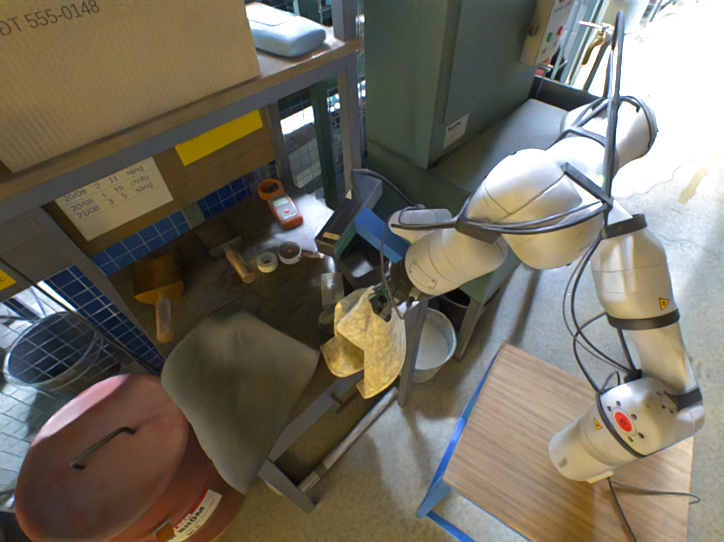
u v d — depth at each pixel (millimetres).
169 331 733
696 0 4637
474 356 1655
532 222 294
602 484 738
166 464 879
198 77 510
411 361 1161
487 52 985
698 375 1578
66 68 406
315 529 1264
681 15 4321
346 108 751
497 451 780
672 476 744
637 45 3797
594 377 1582
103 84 437
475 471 757
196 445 973
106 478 863
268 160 1098
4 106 387
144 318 822
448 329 1505
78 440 918
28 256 787
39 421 1514
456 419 1484
